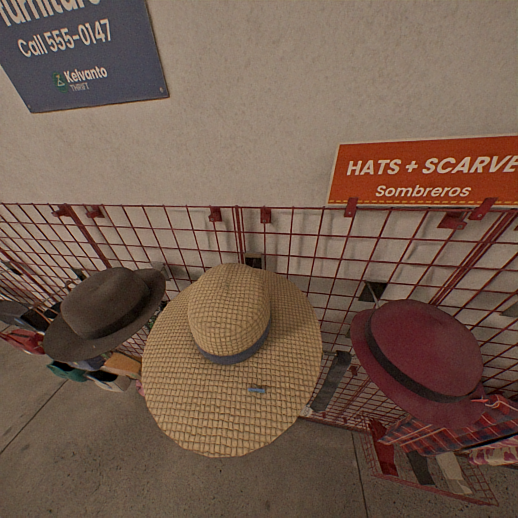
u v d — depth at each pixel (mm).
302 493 1291
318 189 448
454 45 283
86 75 396
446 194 369
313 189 450
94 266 777
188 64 357
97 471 1432
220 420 259
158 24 332
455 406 302
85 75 397
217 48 336
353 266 561
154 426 1637
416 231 431
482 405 307
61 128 482
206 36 330
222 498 1292
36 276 1001
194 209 551
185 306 418
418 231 461
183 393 283
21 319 883
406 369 312
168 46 347
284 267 617
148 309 509
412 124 346
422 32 282
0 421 1730
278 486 1322
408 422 756
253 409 266
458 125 334
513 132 326
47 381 2001
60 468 1457
